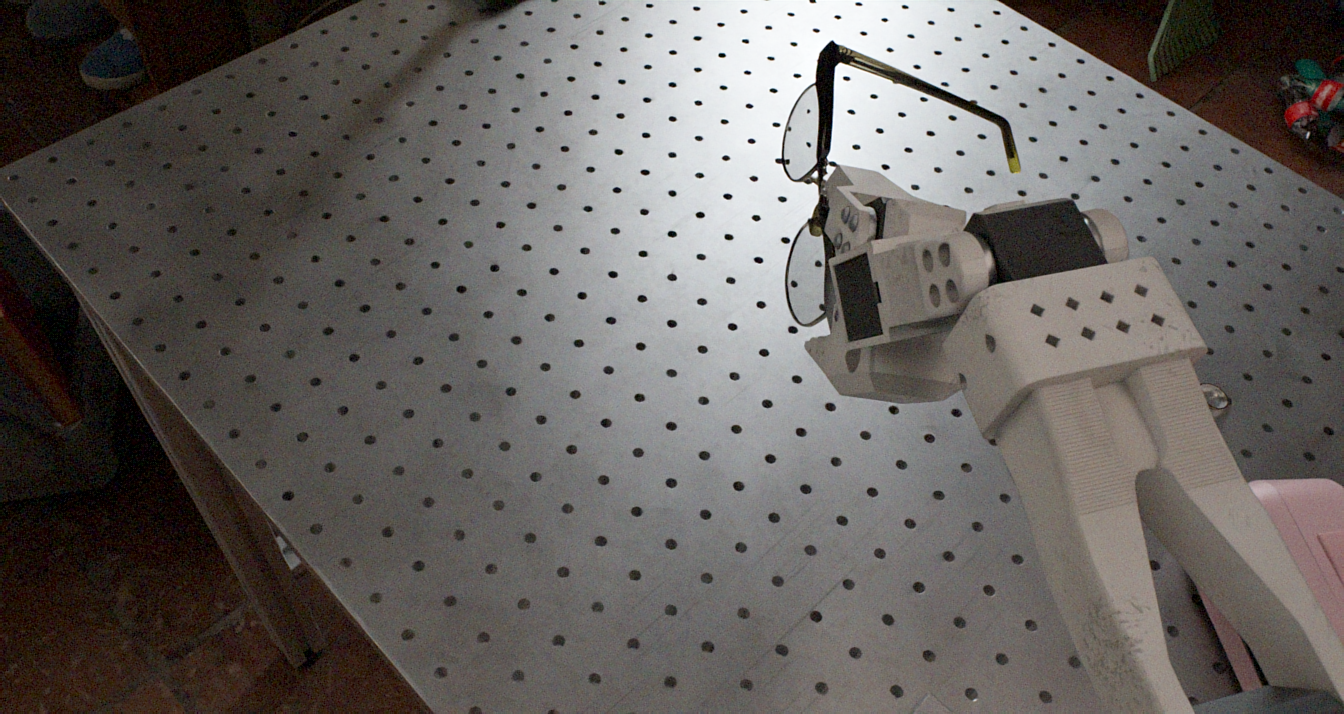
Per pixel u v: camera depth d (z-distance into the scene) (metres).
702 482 0.571
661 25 0.799
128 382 0.831
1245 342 0.650
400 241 0.659
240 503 0.983
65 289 1.402
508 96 0.743
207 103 0.722
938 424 0.602
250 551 1.060
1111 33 2.113
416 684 0.499
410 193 0.683
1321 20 2.180
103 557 1.351
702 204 0.692
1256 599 0.258
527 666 0.507
